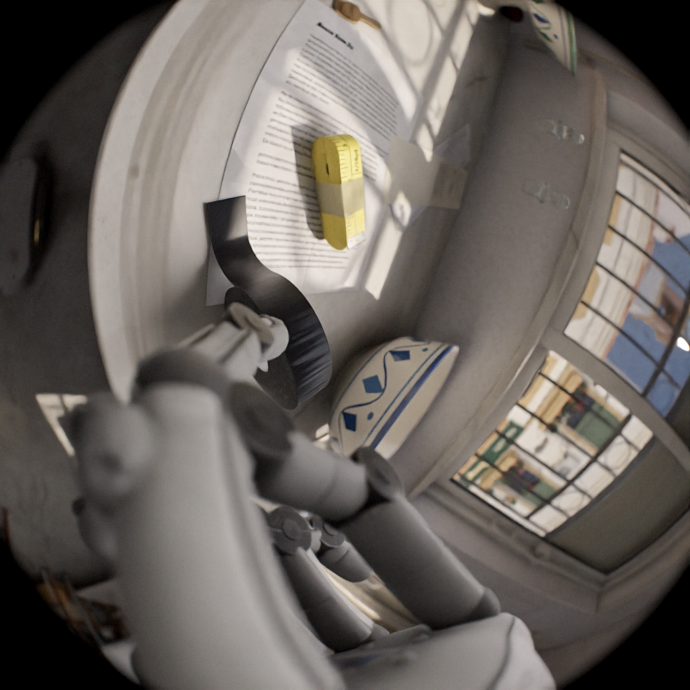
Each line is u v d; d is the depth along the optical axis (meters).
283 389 0.139
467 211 0.381
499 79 0.212
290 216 0.155
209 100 0.067
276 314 0.114
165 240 0.100
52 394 0.470
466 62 0.148
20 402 0.305
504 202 0.334
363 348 0.360
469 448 0.611
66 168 0.224
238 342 0.050
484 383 0.435
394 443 0.438
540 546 0.457
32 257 0.200
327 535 0.070
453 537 0.564
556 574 0.396
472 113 0.229
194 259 0.121
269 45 0.058
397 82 0.129
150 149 0.064
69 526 0.519
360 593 1.244
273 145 0.112
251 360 0.052
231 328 0.056
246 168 0.111
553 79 0.152
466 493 0.637
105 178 0.054
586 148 0.193
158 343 0.126
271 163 0.120
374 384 0.268
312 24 0.055
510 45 0.153
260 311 0.112
